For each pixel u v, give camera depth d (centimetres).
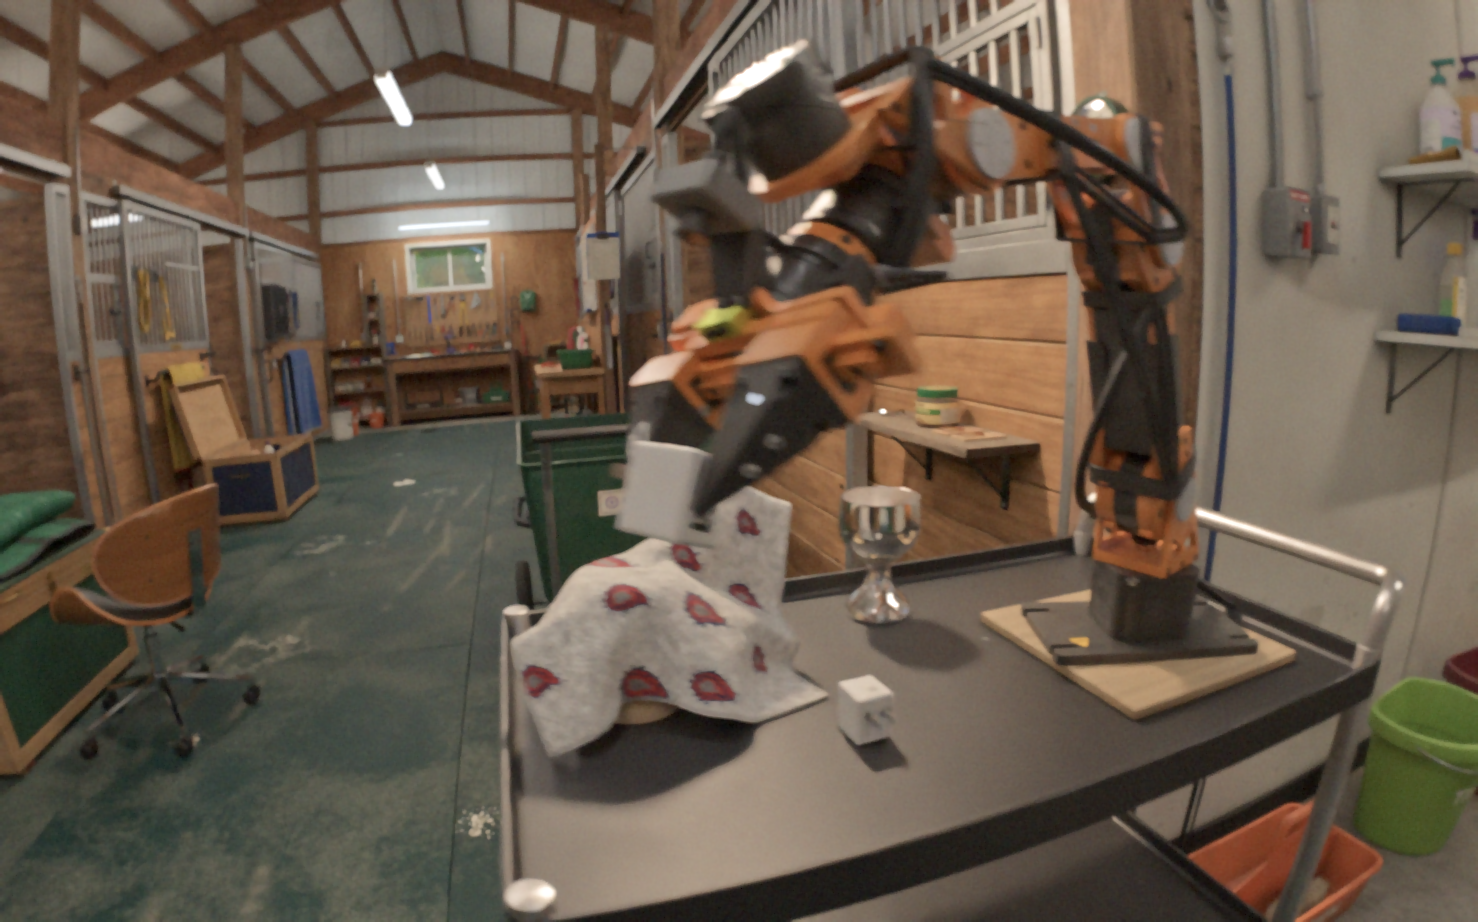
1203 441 111.7
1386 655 148.4
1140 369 49.7
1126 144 45.9
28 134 287.0
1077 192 42.5
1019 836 42.0
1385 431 129.1
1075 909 74.0
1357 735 54.2
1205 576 116.1
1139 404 56.6
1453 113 101.3
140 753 186.3
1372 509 132.7
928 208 37.3
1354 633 140.4
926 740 53.5
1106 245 51.5
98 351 368.7
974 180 38.9
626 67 837.3
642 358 551.3
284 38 641.4
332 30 699.5
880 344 26.8
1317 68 101.7
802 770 50.8
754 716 57.1
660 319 431.6
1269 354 112.9
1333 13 103.9
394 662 255.7
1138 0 92.4
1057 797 42.2
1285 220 102.4
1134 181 33.8
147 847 146.3
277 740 200.3
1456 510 147.4
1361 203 114.1
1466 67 106.0
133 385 414.1
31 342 338.9
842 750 53.0
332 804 171.7
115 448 387.4
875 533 72.0
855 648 69.9
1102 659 60.5
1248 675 56.4
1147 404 51.0
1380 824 126.4
